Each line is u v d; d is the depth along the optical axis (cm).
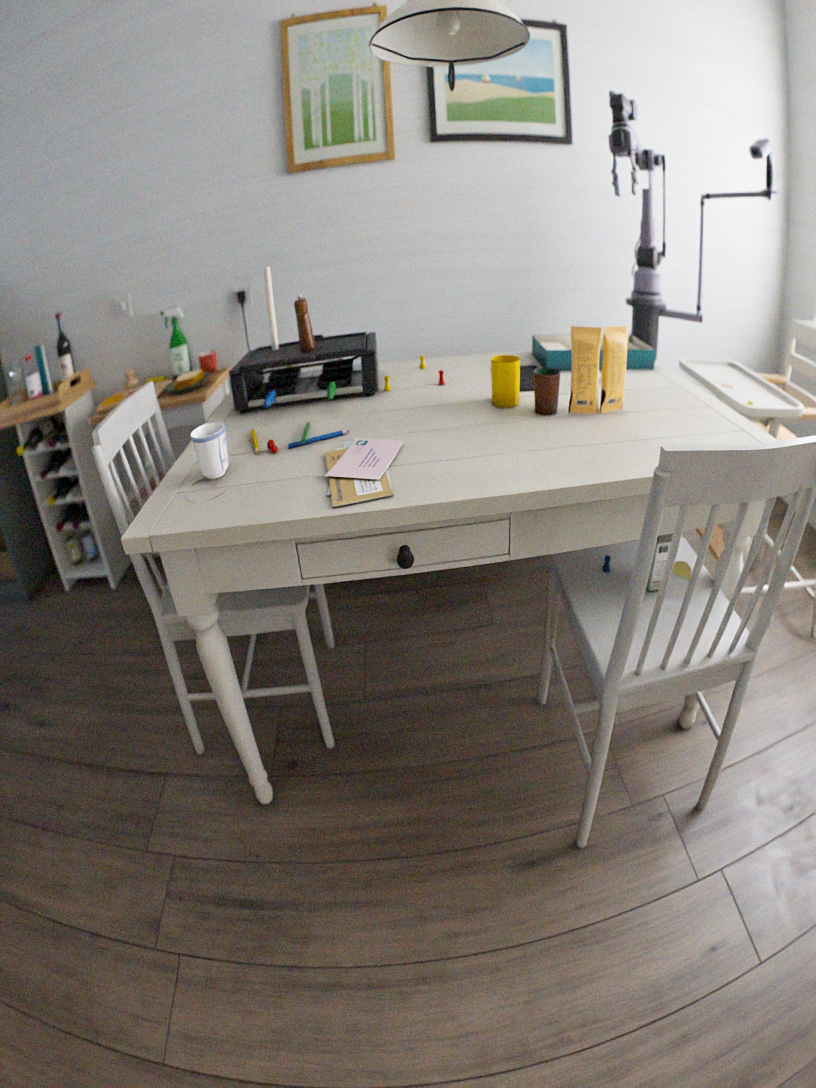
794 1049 47.7
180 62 146.5
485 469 91.5
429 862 104.0
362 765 128.9
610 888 91.8
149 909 88.3
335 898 96.6
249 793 120.5
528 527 91.7
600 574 114.4
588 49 159.0
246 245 179.2
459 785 121.7
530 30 154.8
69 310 176.6
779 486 65.4
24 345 178.0
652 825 102.7
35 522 203.9
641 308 161.8
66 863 92.9
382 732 138.3
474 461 94.7
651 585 105.6
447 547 91.5
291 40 149.5
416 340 200.8
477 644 166.1
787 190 182.4
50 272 168.6
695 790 107.6
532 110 167.9
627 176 180.4
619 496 85.6
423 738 135.7
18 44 124.5
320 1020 72.5
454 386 135.3
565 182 180.7
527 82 163.4
